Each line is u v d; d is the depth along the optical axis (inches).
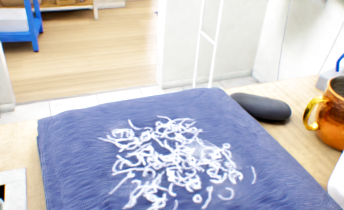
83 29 121.36
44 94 84.74
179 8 79.07
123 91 88.30
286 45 83.45
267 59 91.67
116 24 127.47
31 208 14.81
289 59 83.22
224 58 92.76
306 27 76.10
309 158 18.74
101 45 111.05
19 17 101.04
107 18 132.15
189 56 88.02
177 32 82.57
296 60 80.90
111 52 107.17
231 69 96.02
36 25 107.92
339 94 20.82
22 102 81.10
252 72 98.73
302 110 22.76
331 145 19.36
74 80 91.35
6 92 75.20
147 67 100.29
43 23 123.65
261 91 24.51
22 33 100.95
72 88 87.92
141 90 89.29
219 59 92.31
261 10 88.10
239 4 84.54
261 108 20.99
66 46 108.71
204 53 89.26
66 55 103.41
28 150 17.84
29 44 108.19
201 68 91.78
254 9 87.10
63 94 85.30
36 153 17.69
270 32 88.60
